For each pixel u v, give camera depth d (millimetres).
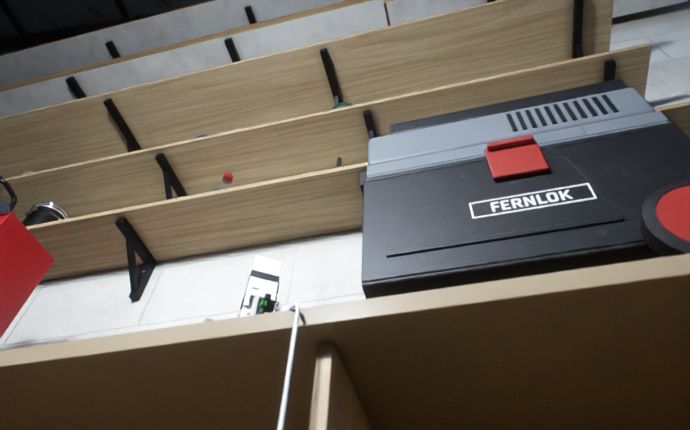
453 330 610
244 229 1499
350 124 1656
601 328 600
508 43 1780
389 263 739
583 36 1758
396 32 1764
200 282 1475
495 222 751
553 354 637
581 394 697
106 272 1626
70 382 708
